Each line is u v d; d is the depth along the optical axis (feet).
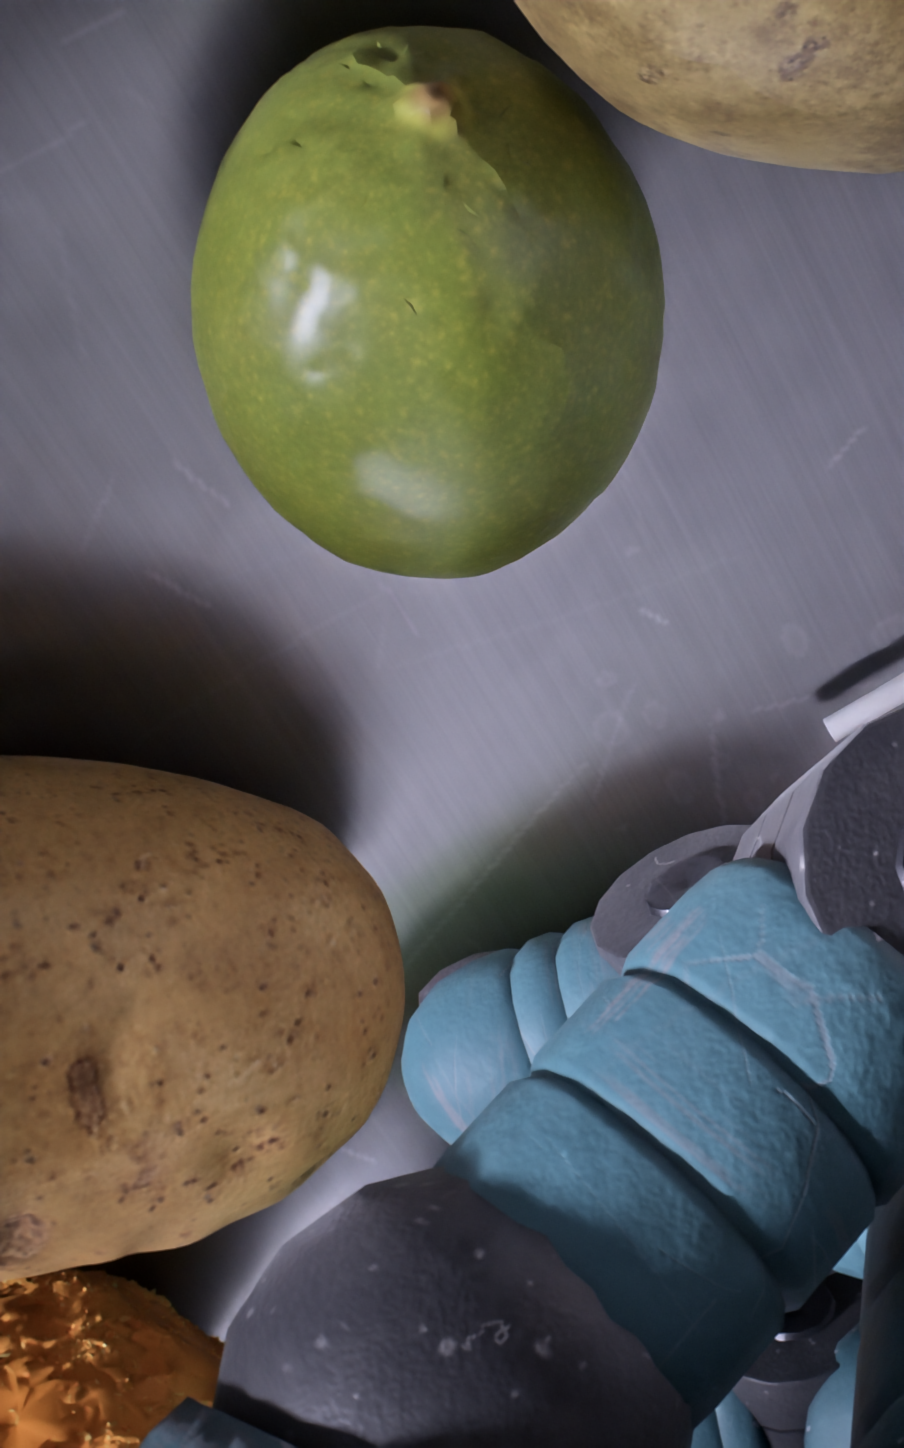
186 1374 1.301
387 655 1.283
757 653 1.333
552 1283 0.392
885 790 0.431
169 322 1.178
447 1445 0.379
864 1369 0.435
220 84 1.133
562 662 1.309
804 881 0.423
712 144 1.024
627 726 1.335
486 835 1.346
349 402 1.004
